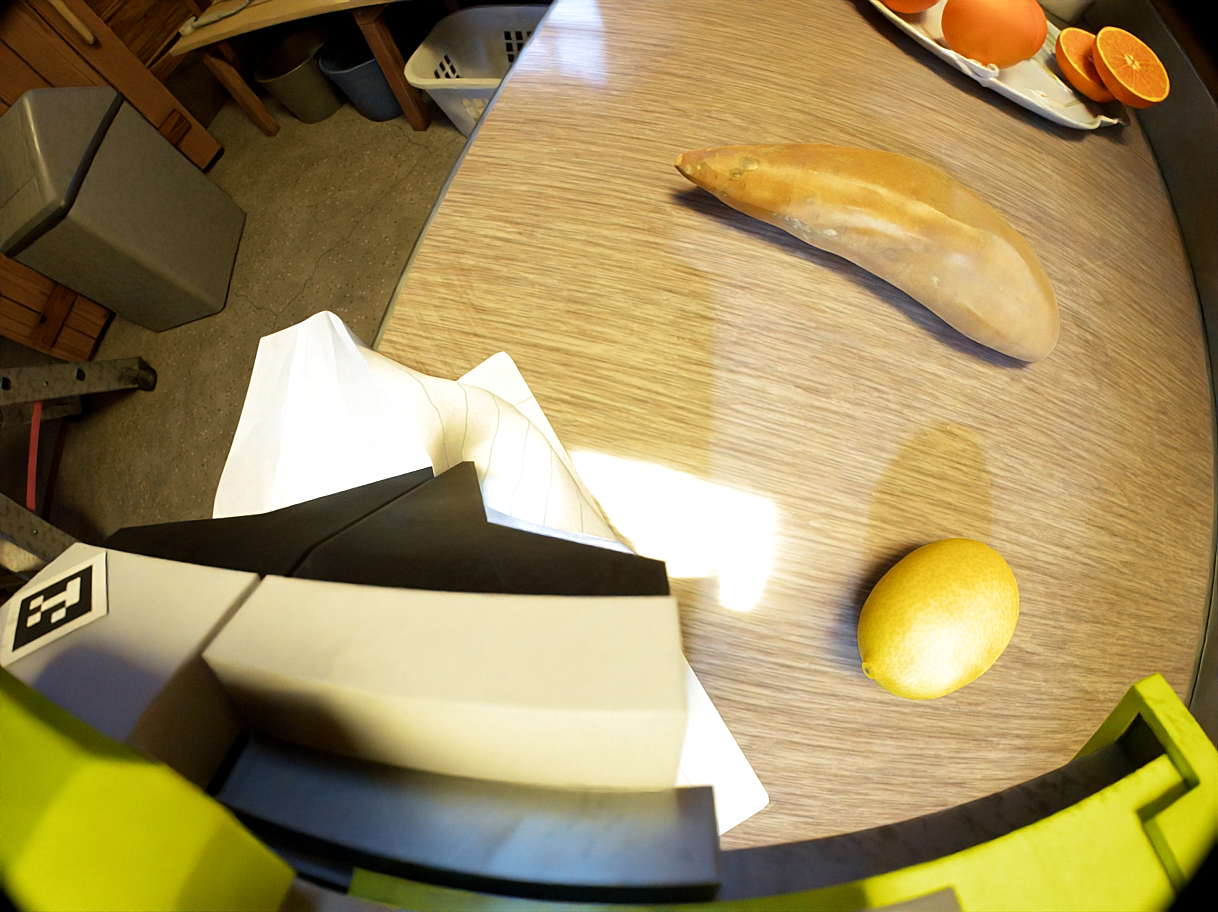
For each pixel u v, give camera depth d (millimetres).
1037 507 174
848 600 177
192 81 1204
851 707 169
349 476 164
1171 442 169
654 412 196
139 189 790
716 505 188
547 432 193
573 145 223
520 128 228
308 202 1226
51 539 748
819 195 167
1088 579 165
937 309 174
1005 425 182
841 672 172
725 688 175
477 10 1005
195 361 1166
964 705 163
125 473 1129
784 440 190
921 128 214
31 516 696
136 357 1119
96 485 1135
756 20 237
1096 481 172
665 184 215
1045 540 171
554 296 208
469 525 58
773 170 170
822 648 174
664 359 199
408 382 93
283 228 1218
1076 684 156
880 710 167
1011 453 180
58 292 947
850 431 188
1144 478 168
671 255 208
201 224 1039
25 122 420
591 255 210
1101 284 189
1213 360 170
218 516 193
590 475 193
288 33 1235
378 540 52
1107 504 170
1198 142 149
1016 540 173
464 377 197
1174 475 165
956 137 212
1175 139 175
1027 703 158
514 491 103
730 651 177
